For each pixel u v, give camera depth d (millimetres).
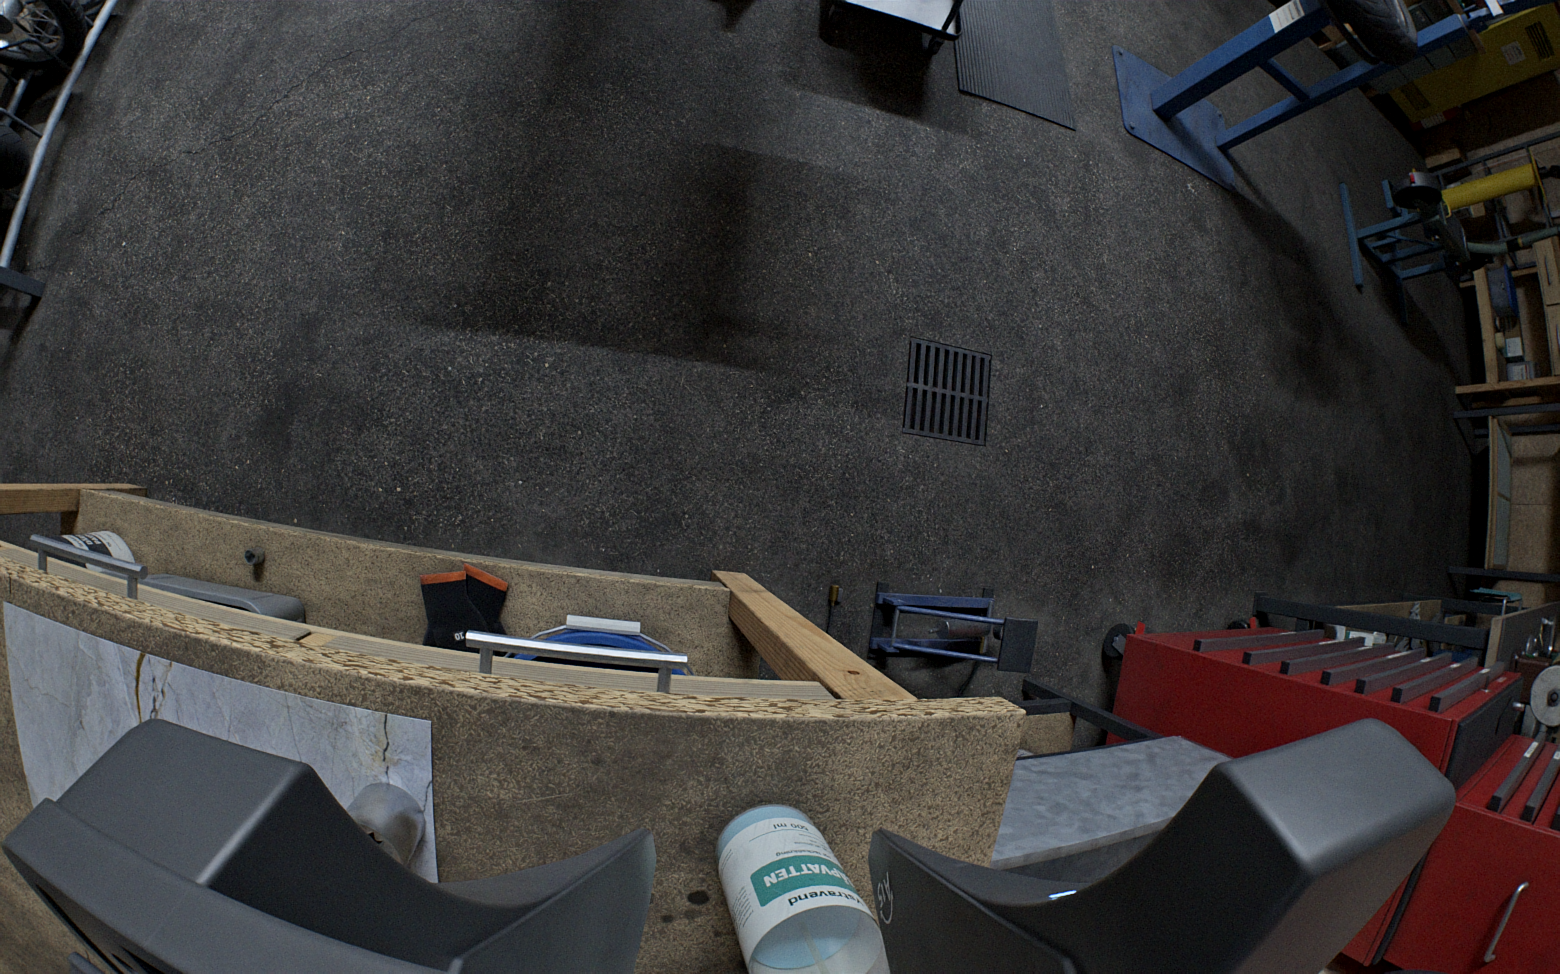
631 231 1196
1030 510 1389
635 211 1198
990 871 76
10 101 657
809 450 1269
